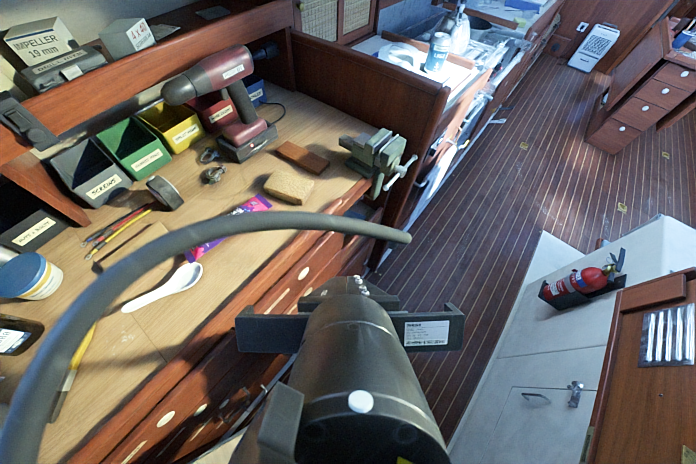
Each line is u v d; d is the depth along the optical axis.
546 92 2.486
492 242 1.519
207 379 0.460
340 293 0.198
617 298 0.562
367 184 0.593
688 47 1.503
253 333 0.157
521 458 0.676
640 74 1.563
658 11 2.226
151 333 0.405
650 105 1.634
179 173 0.591
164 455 0.512
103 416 0.342
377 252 1.234
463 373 1.151
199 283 0.452
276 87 0.787
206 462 0.318
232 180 0.578
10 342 0.354
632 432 0.374
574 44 2.812
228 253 0.483
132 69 0.407
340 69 0.640
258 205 0.506
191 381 0.408
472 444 0.907
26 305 0.422
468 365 1.168
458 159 1.717
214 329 0.403
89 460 0.317
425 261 1.450
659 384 0.382
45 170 0.523
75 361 0.369
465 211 1.636
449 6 1.170
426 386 1.125
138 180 0.574
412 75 0.532
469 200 1.685
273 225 0.051
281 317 0.154
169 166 0.603
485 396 1.045
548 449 0.620
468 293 1.353
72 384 0.361
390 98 0.608
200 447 0.762
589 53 2.639
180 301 0.434
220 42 0.496
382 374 0.077
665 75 1.493
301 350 0.109
